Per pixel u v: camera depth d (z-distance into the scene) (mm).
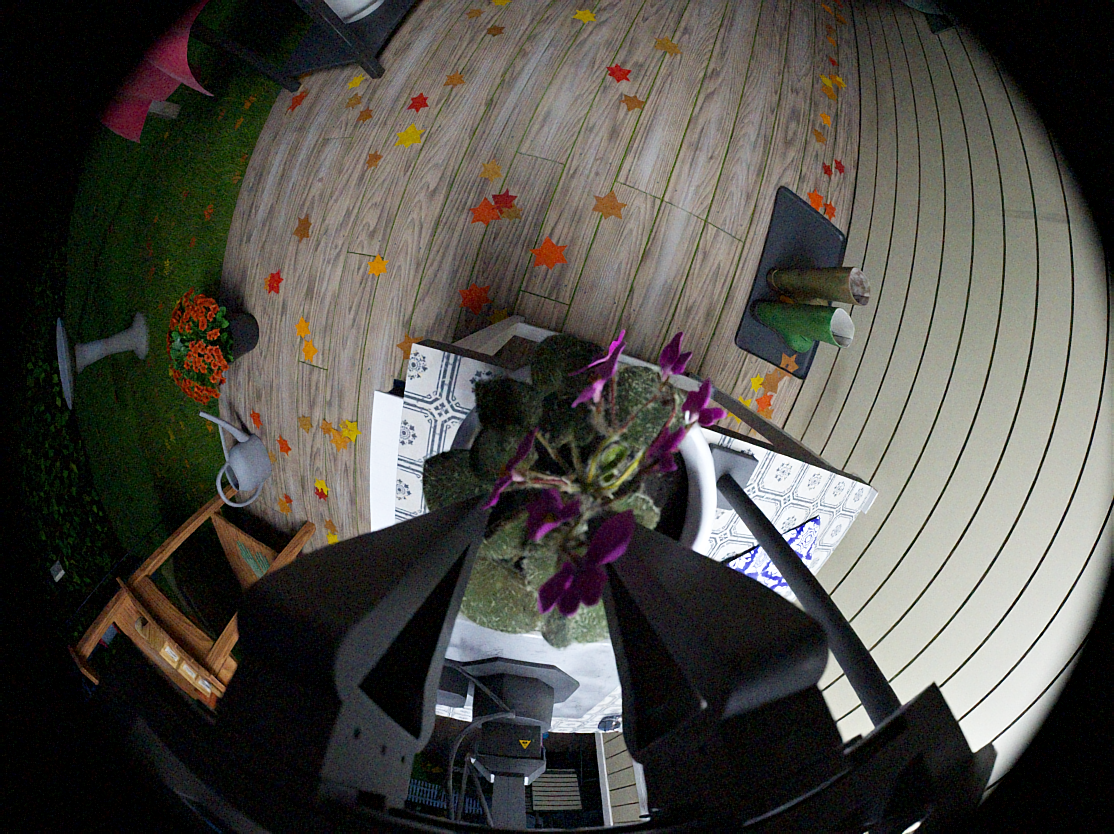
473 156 713
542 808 1412
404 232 782
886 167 530
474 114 654
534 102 652
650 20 493
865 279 539
